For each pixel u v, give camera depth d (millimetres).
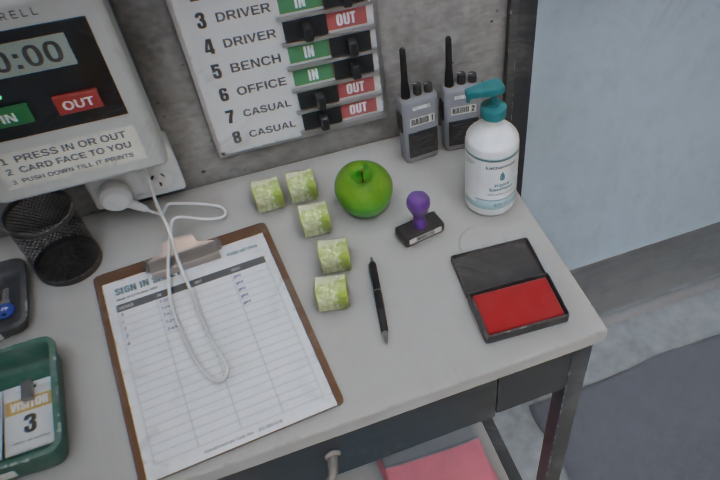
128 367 852
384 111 1077
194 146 1004
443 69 1075
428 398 847
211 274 943
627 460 1766
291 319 899
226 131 995
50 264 900
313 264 961
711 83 1492
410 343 882
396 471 1473
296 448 812
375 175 975
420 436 941
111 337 880
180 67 913
